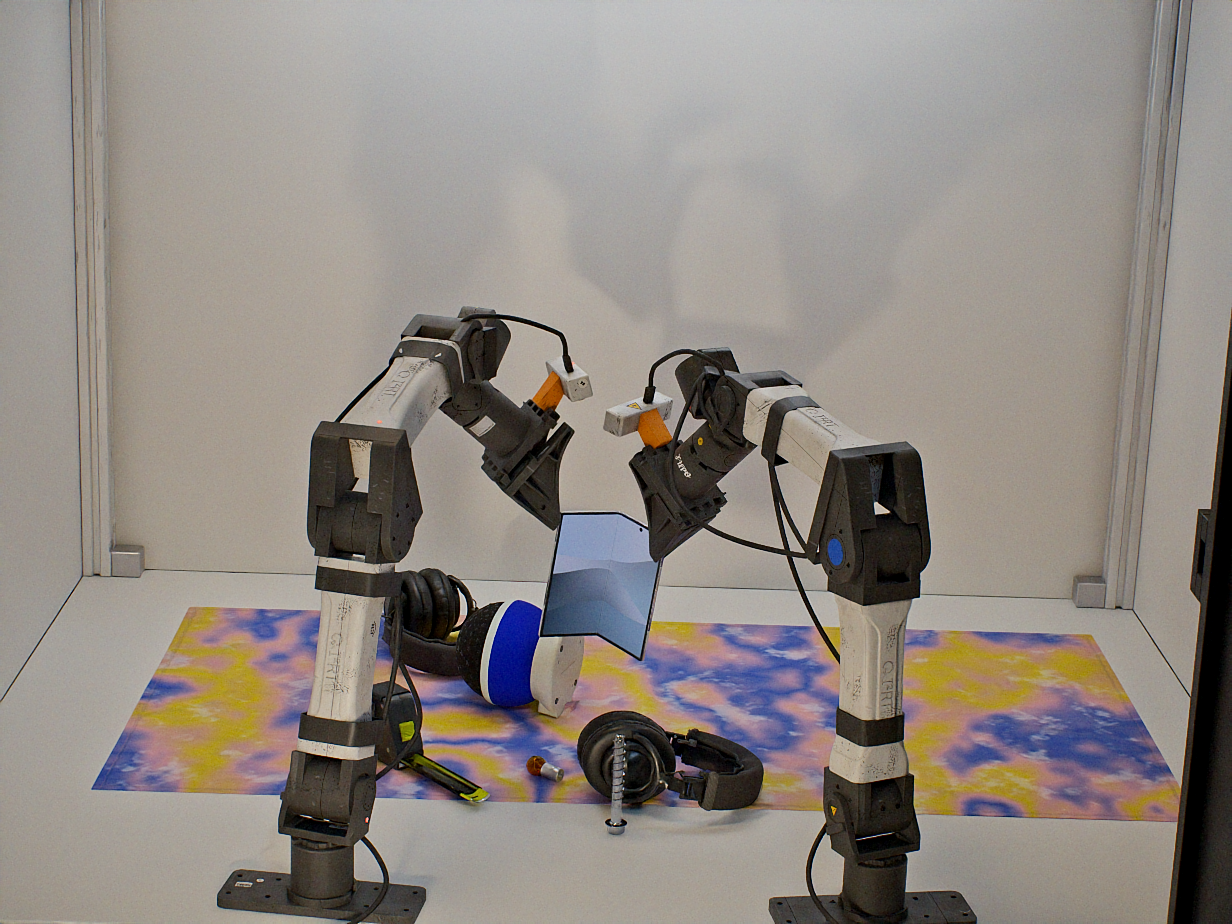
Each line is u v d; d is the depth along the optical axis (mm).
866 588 2316
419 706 2454
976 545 3397
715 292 3299
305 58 3212
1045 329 3316
